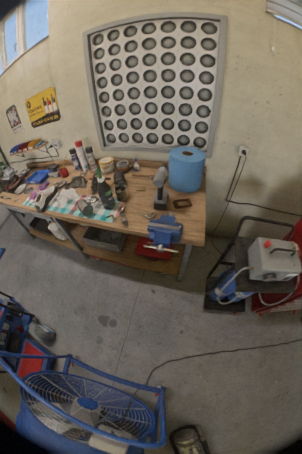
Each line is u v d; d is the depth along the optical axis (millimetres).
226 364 871
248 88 629
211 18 315
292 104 585
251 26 286
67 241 1549
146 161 1203
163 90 807
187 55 581
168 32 466
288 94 548
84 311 1203
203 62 600
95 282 1419
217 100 746
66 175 1199
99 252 1474
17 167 1561
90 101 871
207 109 853
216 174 1193
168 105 882
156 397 689
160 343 1050
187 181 945
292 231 717
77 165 1226
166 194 884
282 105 623
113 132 1101
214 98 745
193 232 803
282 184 1071
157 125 1030
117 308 1256
